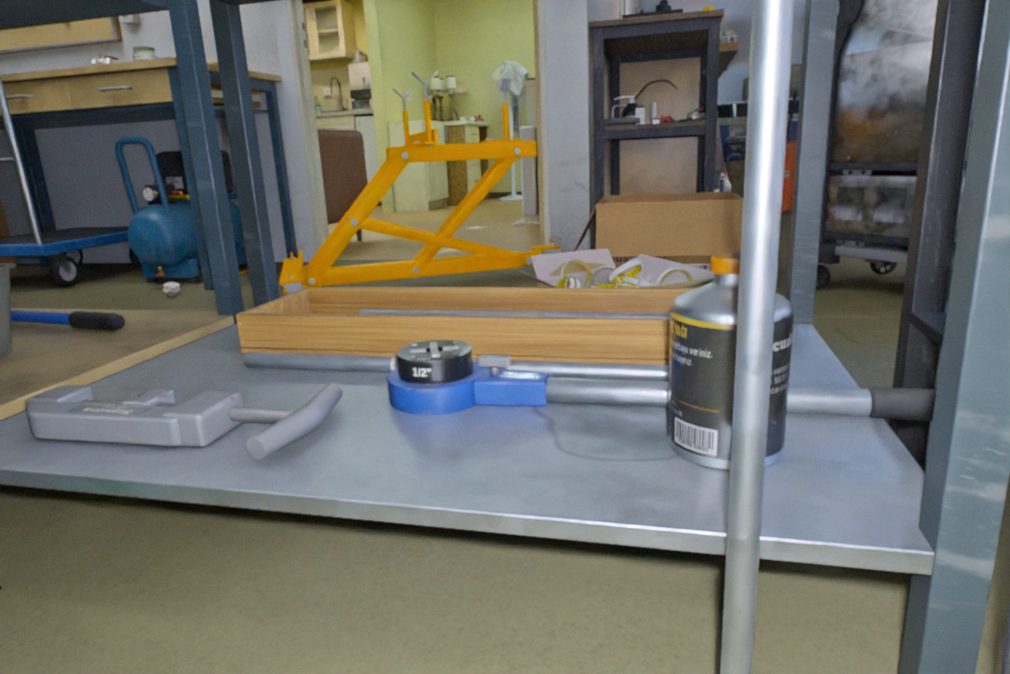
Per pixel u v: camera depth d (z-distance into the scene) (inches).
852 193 73.23
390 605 26.63
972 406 16.10
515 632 24.79
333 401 28.19
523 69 234.17
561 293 40.89
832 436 24.36
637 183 136.25
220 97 99.73
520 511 20.33
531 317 34.20
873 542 17.92
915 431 35.40
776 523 19.02
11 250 99.99
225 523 33.35
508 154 89.39
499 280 93.21
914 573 18.70
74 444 27.00
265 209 47.14
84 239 105.64
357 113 243.93
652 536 19.21
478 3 243.82
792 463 22.49
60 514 35.02
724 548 18.76
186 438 25.95
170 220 99.41
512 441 25.27
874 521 18.89
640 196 95.57
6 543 32.51
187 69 44.58
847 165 73.01
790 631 24.16
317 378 33.73
